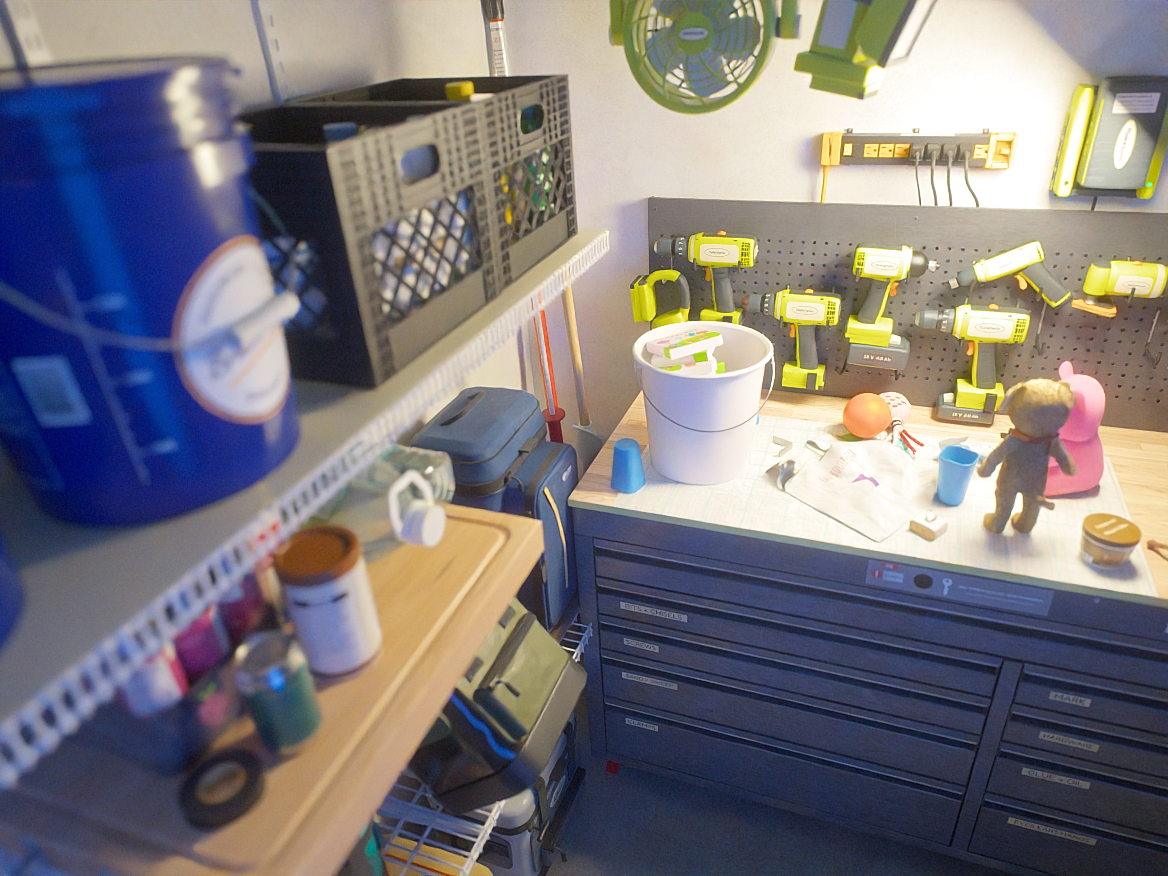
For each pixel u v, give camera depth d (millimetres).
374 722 859
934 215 1667
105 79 562
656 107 1799
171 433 696
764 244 1821
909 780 1679
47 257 595
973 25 1519
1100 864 1608
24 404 656
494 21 1761
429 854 1554
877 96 1634
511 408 1565
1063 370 1517
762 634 1627
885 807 1745
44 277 601
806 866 1848
